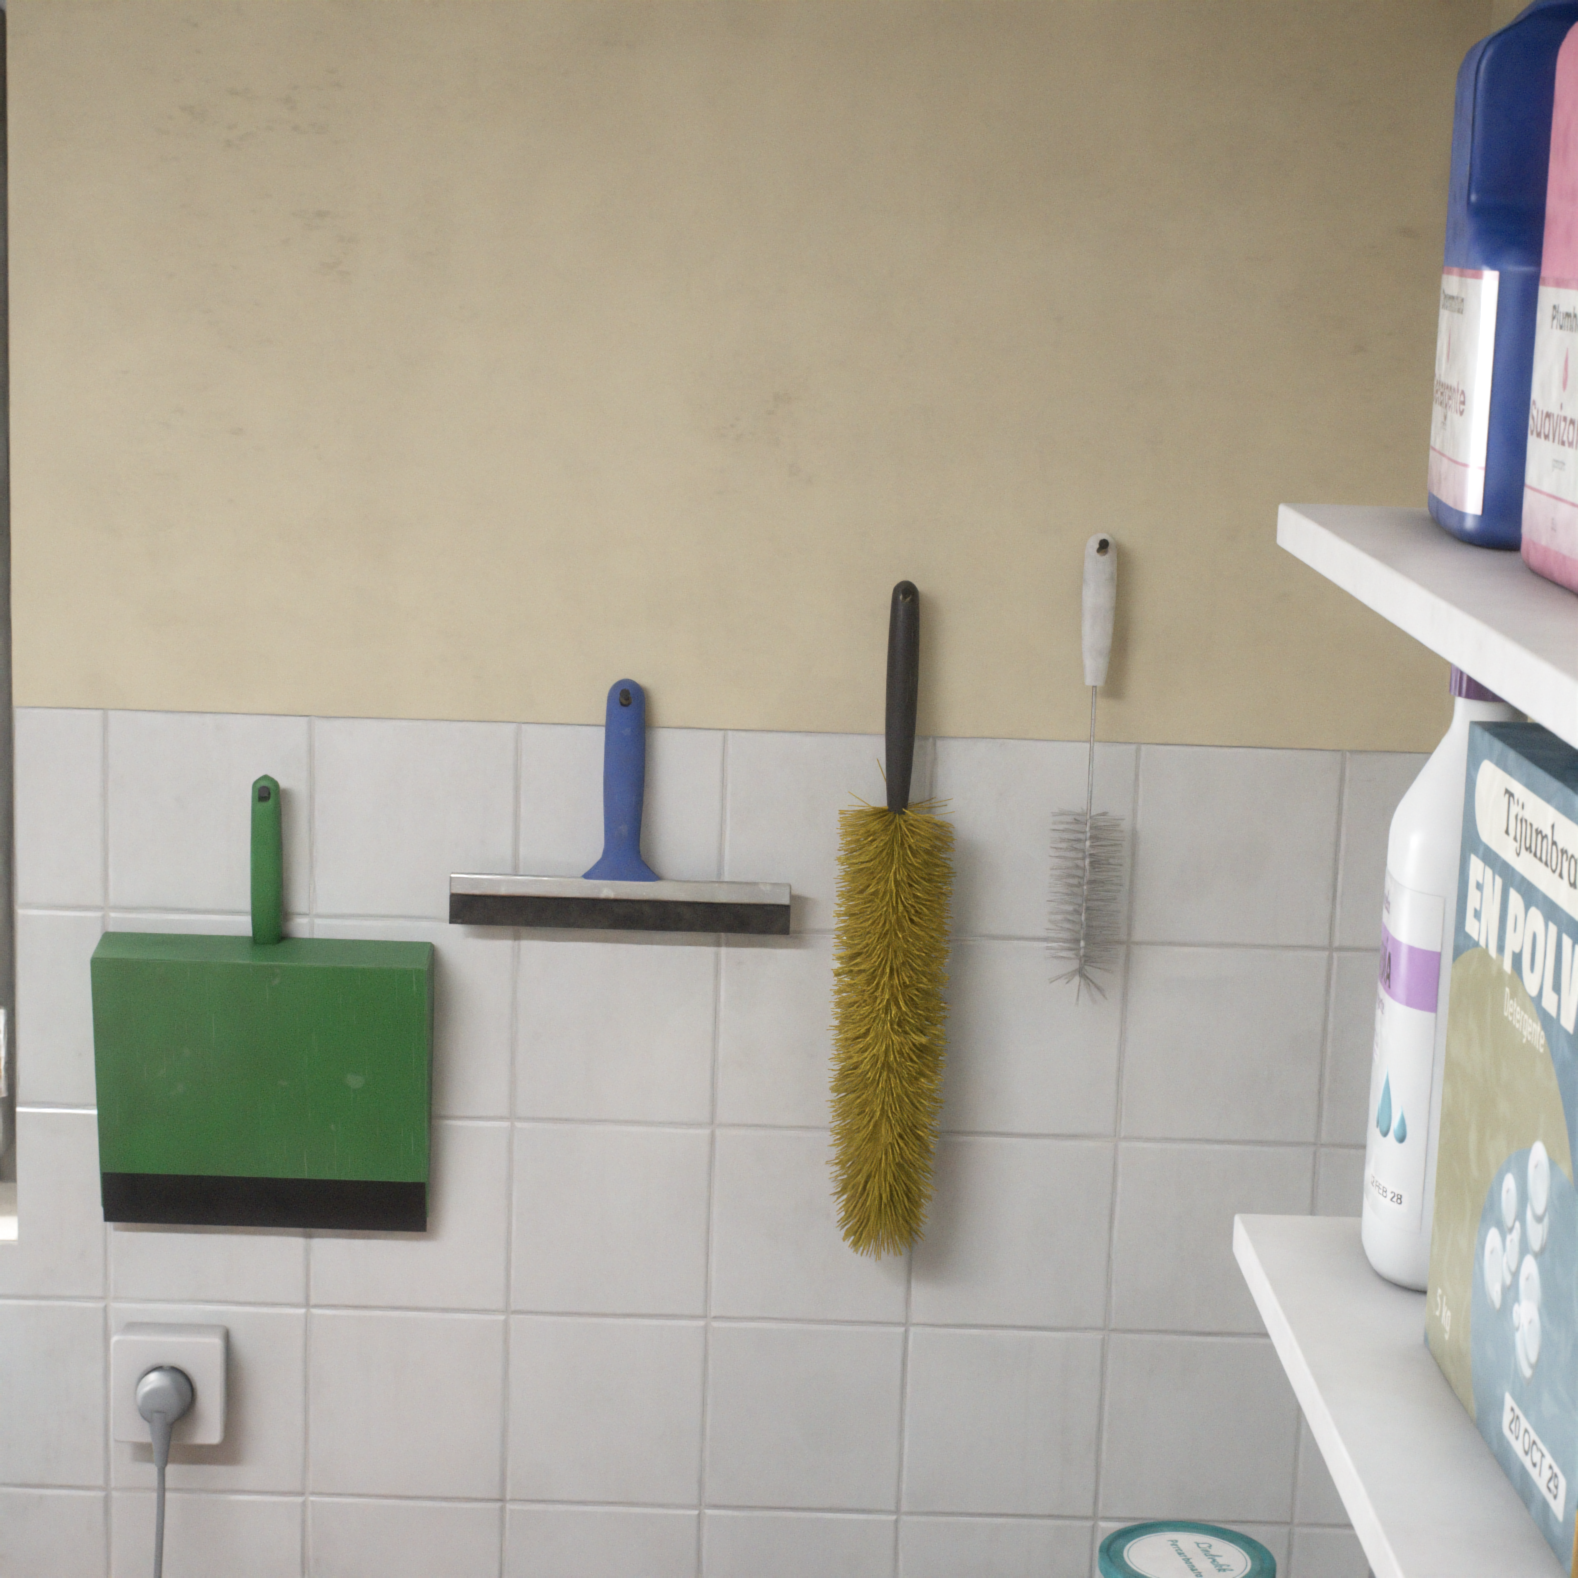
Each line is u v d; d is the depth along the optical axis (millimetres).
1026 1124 2408
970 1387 2445
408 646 2341
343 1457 2454
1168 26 2263
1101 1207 2419
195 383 2307
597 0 2259
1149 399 2310
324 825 2364
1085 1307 2434
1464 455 1449
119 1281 2428
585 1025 2393
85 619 2336
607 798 2335
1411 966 1569
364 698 2347
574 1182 2415
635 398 2310
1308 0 2259
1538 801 1344
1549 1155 1310
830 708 2350
